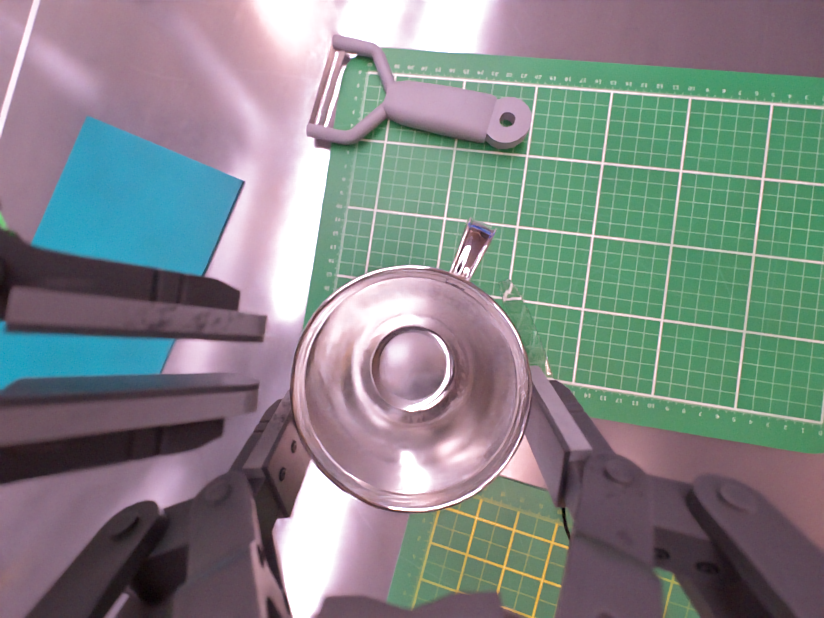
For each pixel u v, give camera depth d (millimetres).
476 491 88
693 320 193
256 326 67
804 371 187
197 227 223
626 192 199
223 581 50
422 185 210
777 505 188
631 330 196
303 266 218
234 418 218
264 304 219
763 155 193
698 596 60
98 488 225
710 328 192
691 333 193
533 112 206
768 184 192
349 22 221
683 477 193
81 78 238
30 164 239
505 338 98
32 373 230
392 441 132
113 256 228
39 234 234
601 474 65
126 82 235
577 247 200
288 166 221
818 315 187
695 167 196
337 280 213
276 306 218
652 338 195
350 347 141
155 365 222
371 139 214
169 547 66
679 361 193
